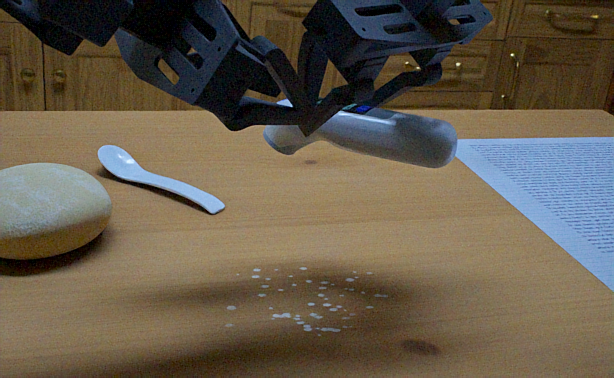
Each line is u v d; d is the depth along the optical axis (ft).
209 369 1.541
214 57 1.230
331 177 2.490
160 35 1.358
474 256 2.087
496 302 1.880
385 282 1.917
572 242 2.221
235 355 1.591
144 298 1.751
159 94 6.474
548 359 1.683
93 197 1.864
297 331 1.689
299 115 1.554
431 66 1.680
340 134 1.684
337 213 2.251
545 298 1.920
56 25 1.217
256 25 6.469
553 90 7.574
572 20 7.317
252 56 1.270
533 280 1.997
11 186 1.798
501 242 2.180
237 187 2.351
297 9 6.513
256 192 2.331
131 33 1.333
